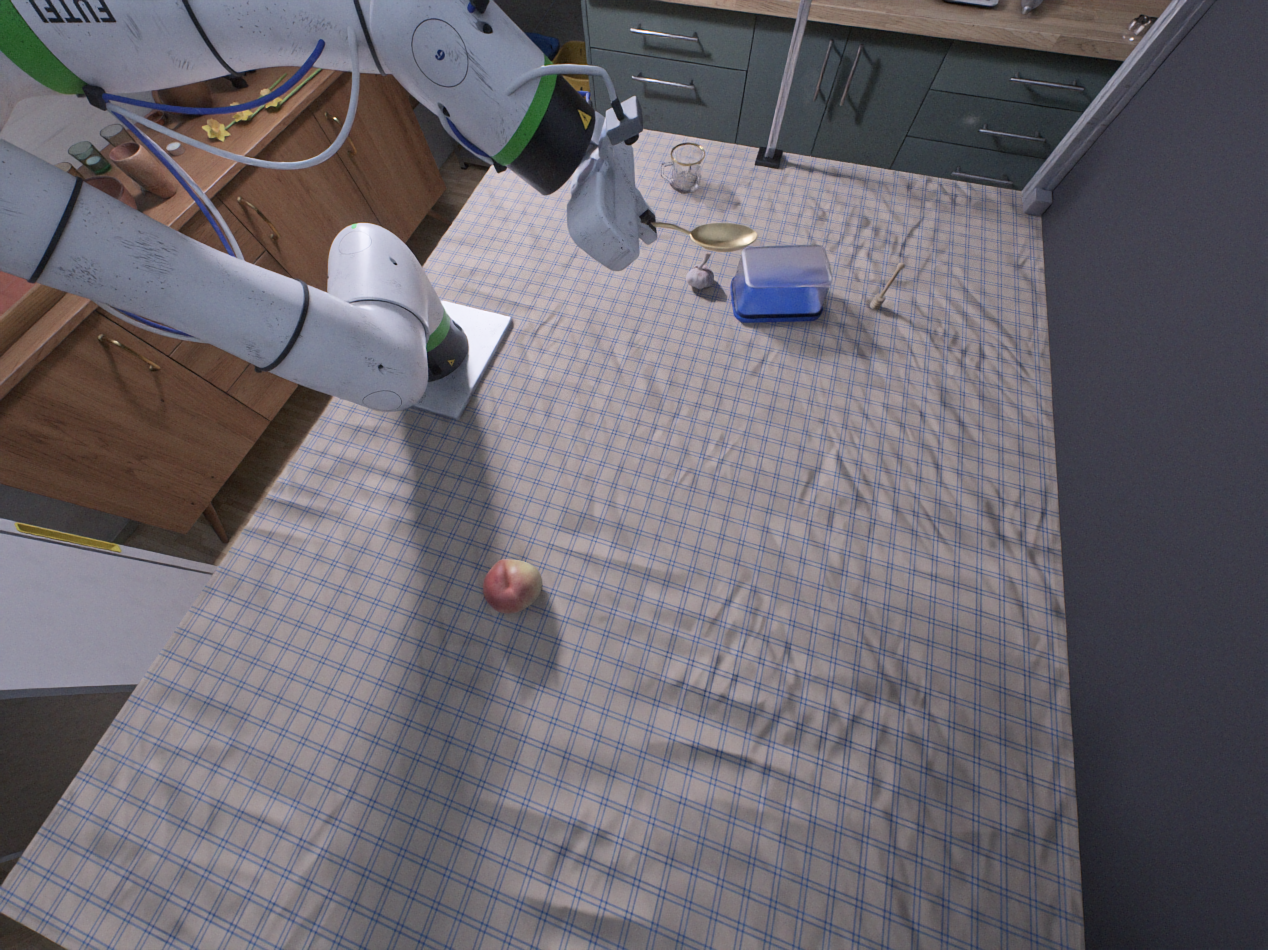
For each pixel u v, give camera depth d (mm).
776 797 596
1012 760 605
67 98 1258
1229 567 492
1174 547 553
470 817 597
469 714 646
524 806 600
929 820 582
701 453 803
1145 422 635
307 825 598
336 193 1628
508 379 880
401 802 605
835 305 932
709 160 1133
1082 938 532
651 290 963
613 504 769
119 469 1256
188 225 1247
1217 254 600
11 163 357
